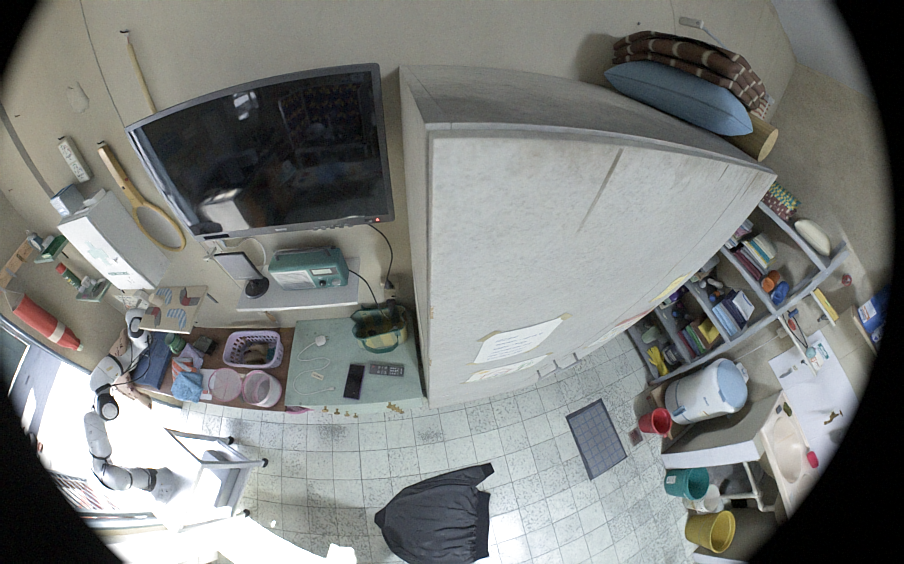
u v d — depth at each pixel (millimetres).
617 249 225
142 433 765
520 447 1203
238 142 329
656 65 303
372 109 349
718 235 313
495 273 204
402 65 417
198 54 293
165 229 549
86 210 304
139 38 206
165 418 955
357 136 376
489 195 139
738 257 821
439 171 121
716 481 558
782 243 646
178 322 625
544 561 581
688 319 1319
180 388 691
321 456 1107
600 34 406
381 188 459
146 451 679
